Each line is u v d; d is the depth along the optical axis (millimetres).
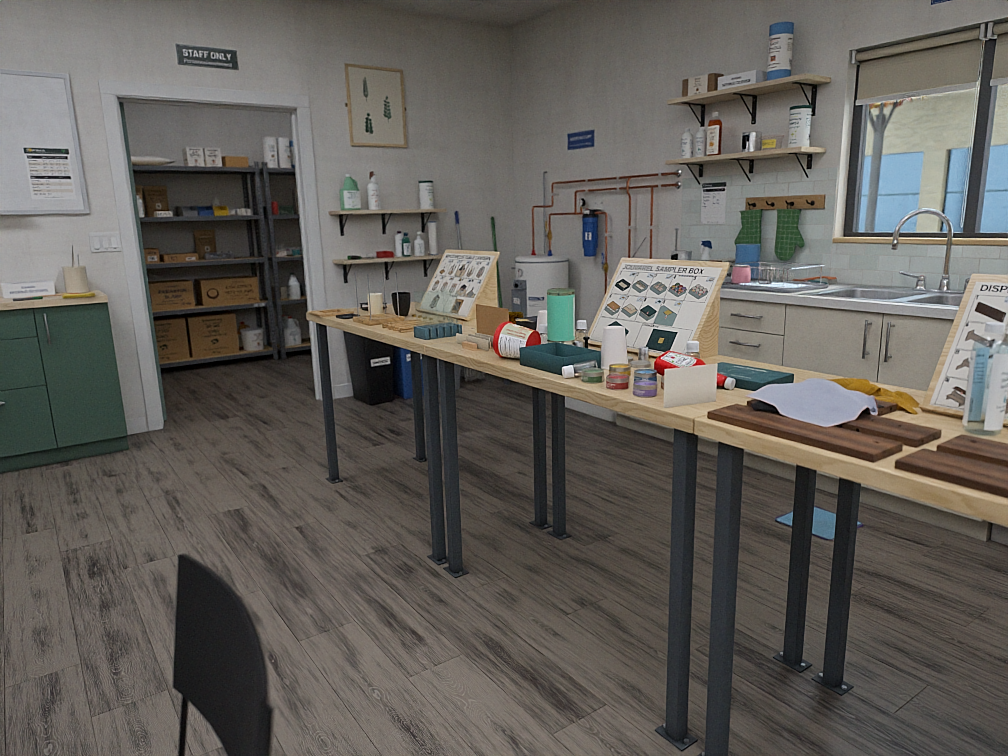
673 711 1746
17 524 3150
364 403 5081
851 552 1858
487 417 4651
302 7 4646
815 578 2524
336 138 4922
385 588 2527
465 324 2916
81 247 4154
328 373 3458
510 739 1783
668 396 1594
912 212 3136
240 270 6896
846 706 1872
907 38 3251
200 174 6546
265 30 4538
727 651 1593
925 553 2686
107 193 4184
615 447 3992
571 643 2176
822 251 3718
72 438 3935
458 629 2265
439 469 2643
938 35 3206
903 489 1165
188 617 1062
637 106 4623
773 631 2213
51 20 3894
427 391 2567
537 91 5420
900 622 2244
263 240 6516
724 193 4159
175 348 6313
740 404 1552
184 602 1068
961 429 1393
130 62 4141
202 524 3103
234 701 931
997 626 2210
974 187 3178
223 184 6676
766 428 1389
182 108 6369
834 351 3097
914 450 1279
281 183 6984
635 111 4643
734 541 1536
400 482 3541
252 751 810
